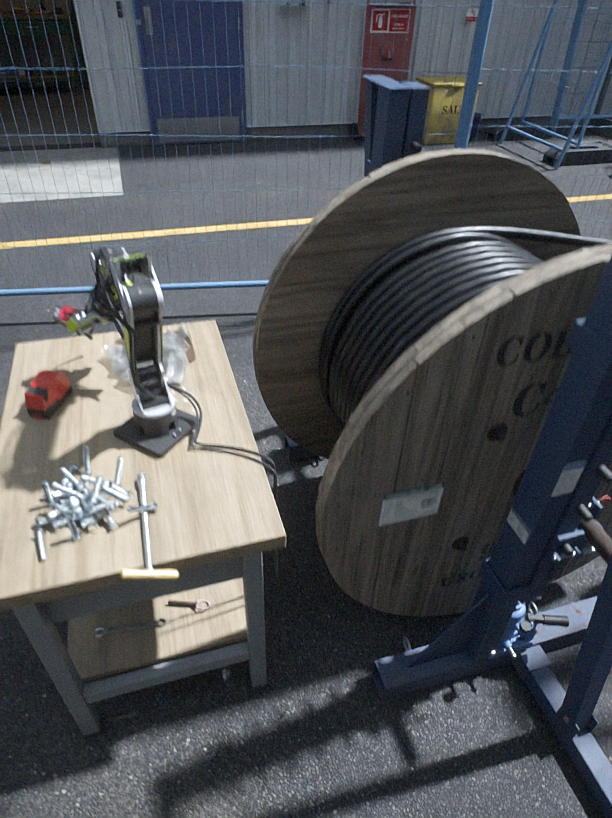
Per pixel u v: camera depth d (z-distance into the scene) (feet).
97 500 3.488
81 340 5.167
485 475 4.153
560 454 3.398
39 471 3.862
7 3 23.913
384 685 4.796
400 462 3.766
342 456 3.587
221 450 4.053
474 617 4.669
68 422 4.269
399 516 4.148
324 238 4.905
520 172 5.063
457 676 5.074
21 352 4.985
